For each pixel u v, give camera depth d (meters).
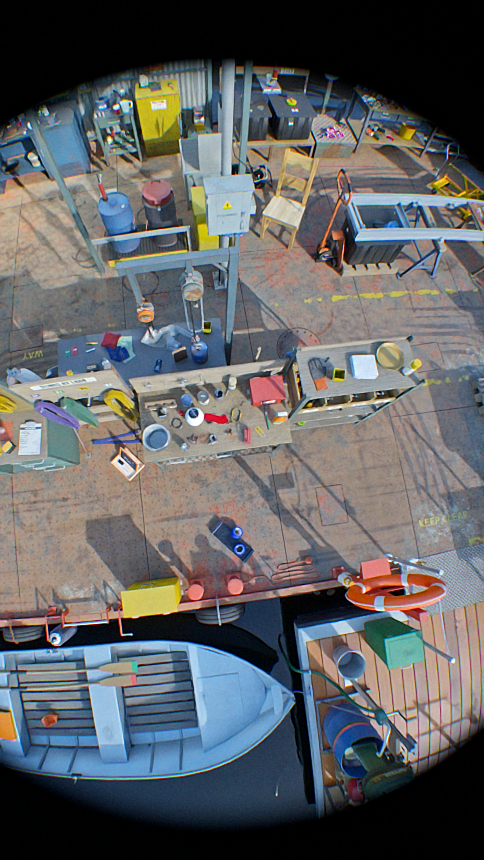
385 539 3.632
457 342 4.070
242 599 3.616
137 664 3.865
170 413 3.002
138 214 4.415
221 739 3.484
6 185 4.579
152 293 4.178
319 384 2.578
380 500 3.710
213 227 3.057
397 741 2.426
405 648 2.911
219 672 3.633
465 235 3.586
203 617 3.559
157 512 3.688
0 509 3.688
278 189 3.859
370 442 3.831
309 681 3.362
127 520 3.672
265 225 4.375
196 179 4.339
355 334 4.077
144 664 3.928
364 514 3.683
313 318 4.115
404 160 4.673
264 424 2.984
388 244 3.734
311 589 3.633
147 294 4.173
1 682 3.579
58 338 4.069
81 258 4.285
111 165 4.607
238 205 2.834
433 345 4.053
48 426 3.121
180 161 4.608
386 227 3.757
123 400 2.781
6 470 3.539
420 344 4.055
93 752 3.585
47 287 4.206
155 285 4.199
